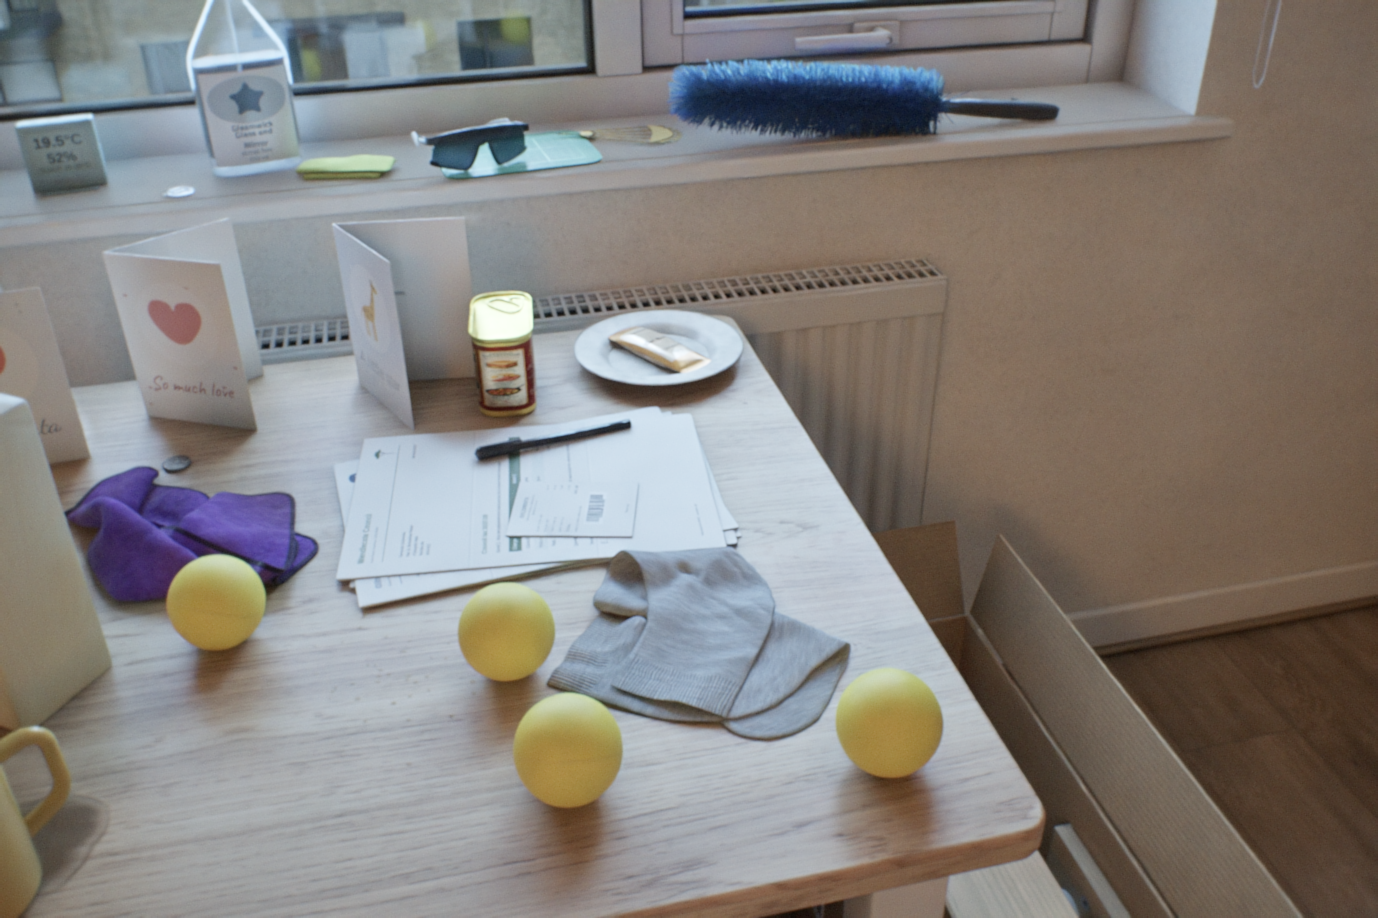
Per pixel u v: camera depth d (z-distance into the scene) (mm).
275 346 1303
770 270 1477
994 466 1718
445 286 1139
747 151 1383
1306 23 1472
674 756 750
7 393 1018
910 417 1517
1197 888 1052
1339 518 1943
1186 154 1528
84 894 663
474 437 1077
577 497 988
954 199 1485
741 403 1138
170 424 1118
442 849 689
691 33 1492
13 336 996
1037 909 1121
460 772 741
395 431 1101
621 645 829
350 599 889
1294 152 1564
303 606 883
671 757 749
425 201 1300
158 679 816
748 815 709
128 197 1281
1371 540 1989
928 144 1404
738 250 1454
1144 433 1751
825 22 1522
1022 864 1167
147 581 883
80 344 1326
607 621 861
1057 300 1597
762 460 1050
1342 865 1572
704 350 1223
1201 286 1640
